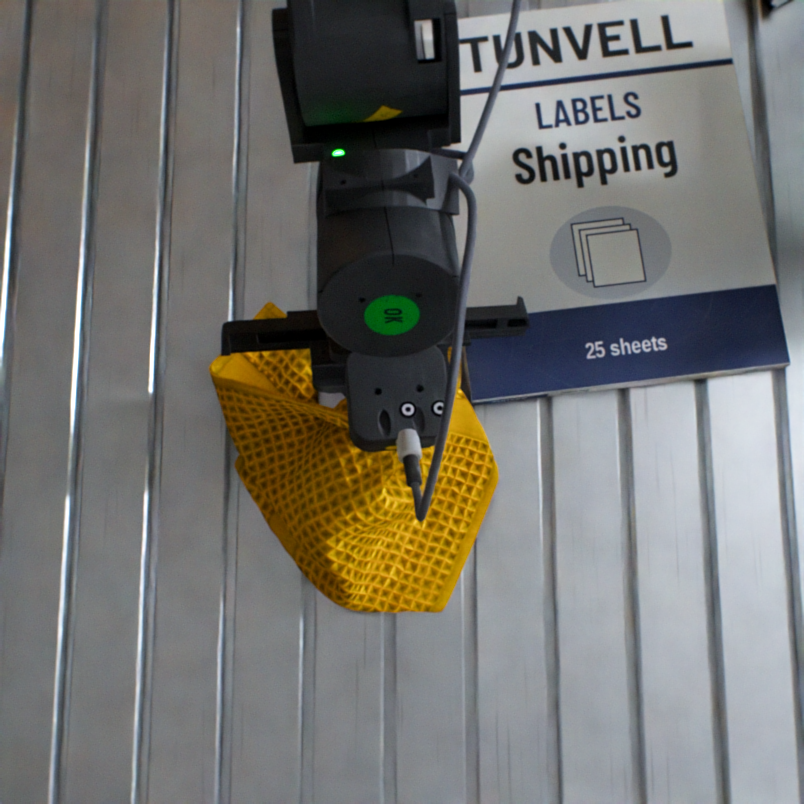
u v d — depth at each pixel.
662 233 0.647
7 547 0.634
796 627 0.626
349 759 0.608
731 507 0.631
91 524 0.635
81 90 0.688
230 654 0.632
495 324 0.517
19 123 0.689
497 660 0.617
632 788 0.614
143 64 0.691
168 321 0.658
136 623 0.624
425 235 0.369
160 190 0.676
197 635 0.622
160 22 0.696
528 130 0.661
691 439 0.639
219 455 0.642
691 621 0.619
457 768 0.606
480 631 0.620
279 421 0.622
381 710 0.613
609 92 0.665
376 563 0.615
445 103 0.375
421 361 0.431
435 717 0.611
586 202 0.651
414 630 0.621
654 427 0.641
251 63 0.690
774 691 0.611
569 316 0.638
